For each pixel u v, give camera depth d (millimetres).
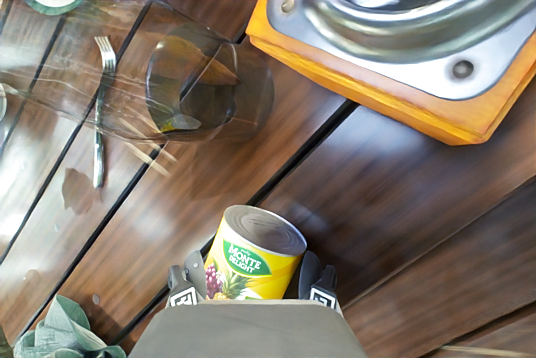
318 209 285
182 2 346
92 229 444
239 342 62
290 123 294
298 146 291
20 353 468
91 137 434
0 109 522
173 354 58
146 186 388
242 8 311
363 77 131
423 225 245
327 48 136
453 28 102
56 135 473
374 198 262
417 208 247
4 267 570
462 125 115
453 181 234
